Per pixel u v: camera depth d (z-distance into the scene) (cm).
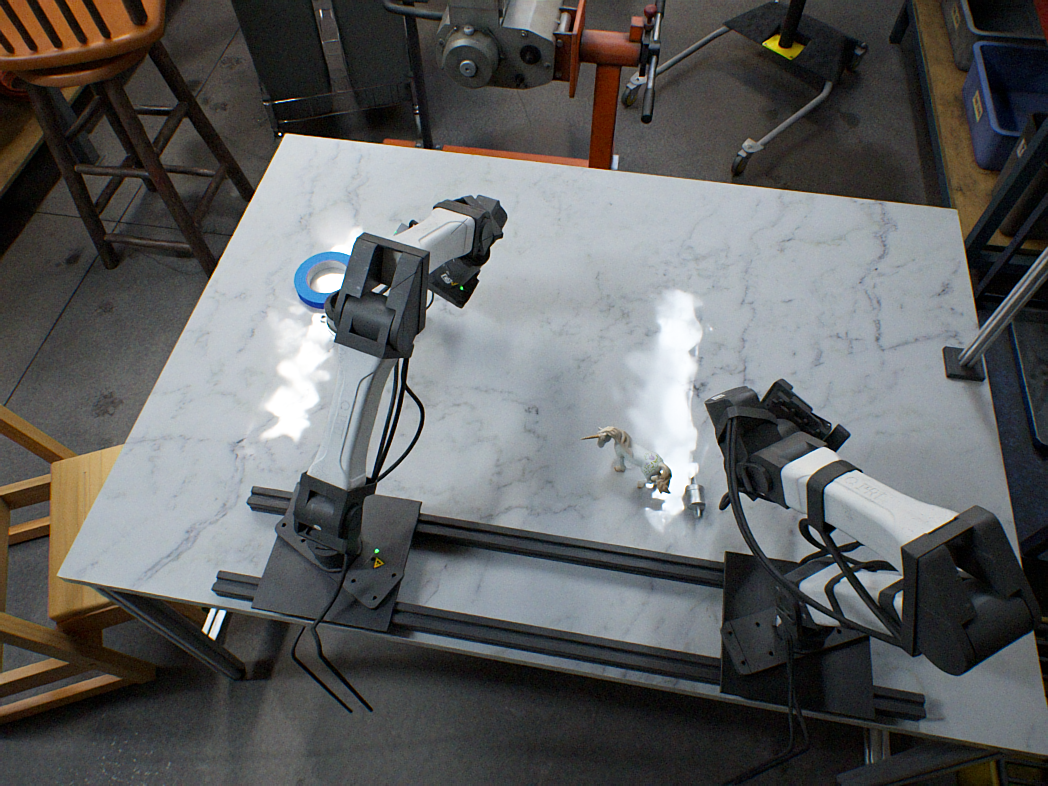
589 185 157.0
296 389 130.7
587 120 278.6
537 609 109.9
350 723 169.0
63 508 158.9
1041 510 180.9
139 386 217.7
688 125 276.6
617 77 185.1
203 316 139.4
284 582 108.7
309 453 124.0
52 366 221.7
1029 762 150.1
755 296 140.8
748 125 276.3
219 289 142.9
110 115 228.2
